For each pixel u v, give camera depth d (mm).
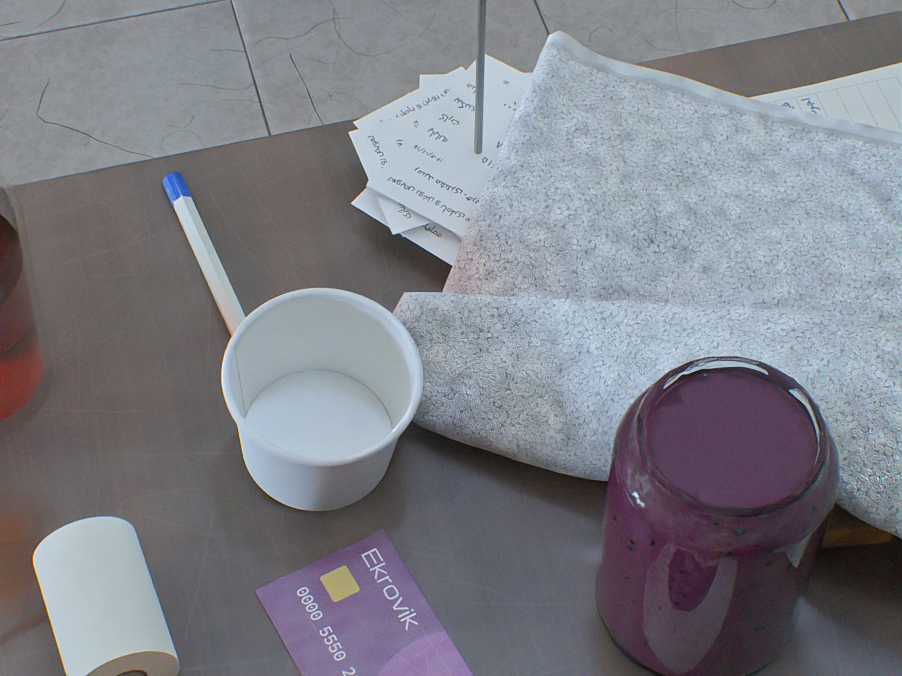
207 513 749
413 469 760
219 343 795
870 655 715
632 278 785
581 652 715
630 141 815
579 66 838
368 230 829
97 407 777
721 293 785
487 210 787
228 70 1851
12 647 716
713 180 812
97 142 1798
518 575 733
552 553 739
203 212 834
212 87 1839
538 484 757
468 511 749
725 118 837
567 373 728
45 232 828
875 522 682
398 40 1874
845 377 686
